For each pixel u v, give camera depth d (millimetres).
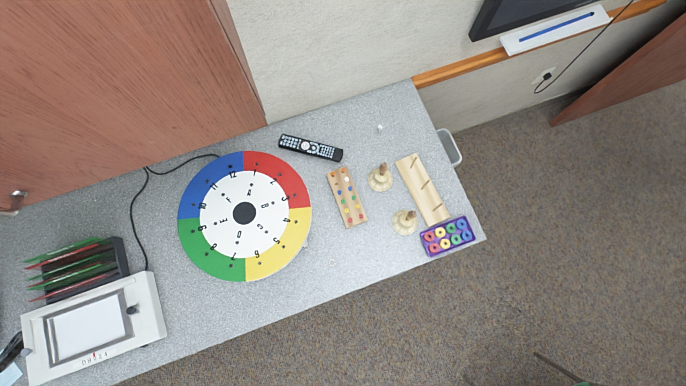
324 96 1183
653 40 1462
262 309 1065
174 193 1156
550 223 2058
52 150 465
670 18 1646
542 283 1971
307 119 1226
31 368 975
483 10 987
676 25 1364
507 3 964
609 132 2207
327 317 1920
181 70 415
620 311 1935
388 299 1945
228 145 1200
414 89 1258
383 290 1957
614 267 1995
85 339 998
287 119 1226
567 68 1775
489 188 2110
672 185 2120
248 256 977
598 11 1262
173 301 1070
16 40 310
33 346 983
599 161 2157
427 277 1976
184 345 1038
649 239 2036
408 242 1118
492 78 1551
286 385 1834
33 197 554
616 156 2166
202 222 1001
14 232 1121
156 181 1166
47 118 409
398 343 1888
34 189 534
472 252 2013
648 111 2245
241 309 1065
